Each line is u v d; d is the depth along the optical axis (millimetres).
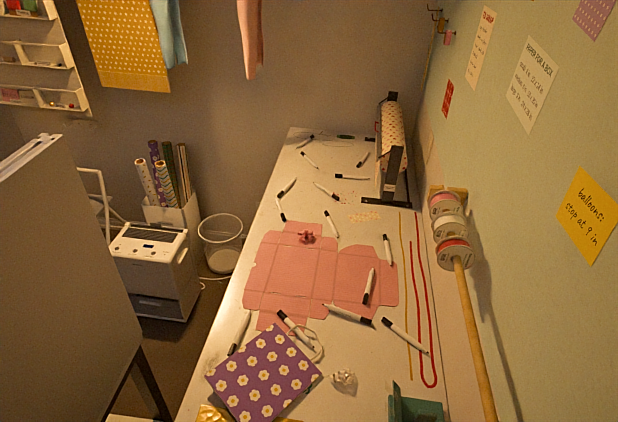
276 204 1472
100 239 943
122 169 2337
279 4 1657
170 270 1813
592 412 400
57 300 814
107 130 2177
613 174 409
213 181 2298
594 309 415
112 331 1036
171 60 1627
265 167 2185
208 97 1969
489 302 695
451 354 938
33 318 752
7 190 664
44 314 780
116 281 1032
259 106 1961
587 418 406
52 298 798
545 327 505
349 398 918
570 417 434
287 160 1743
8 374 705
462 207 835
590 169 449
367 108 1889
